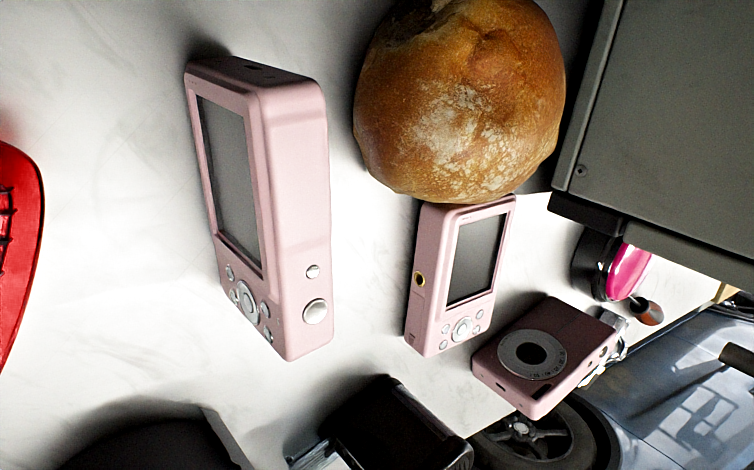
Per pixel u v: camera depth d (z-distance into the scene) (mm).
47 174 157
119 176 170
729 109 237
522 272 365
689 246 258
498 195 225
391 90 188
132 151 169
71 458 201
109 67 155
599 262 386
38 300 170
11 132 146
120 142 166
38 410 185
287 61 190
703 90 244
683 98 251
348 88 212
